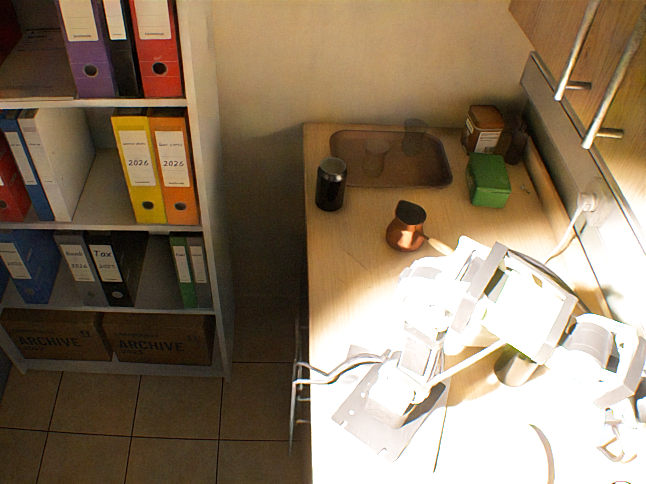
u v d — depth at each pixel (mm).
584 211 1043
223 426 1797
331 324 1041
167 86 1014
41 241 1510
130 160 1150
